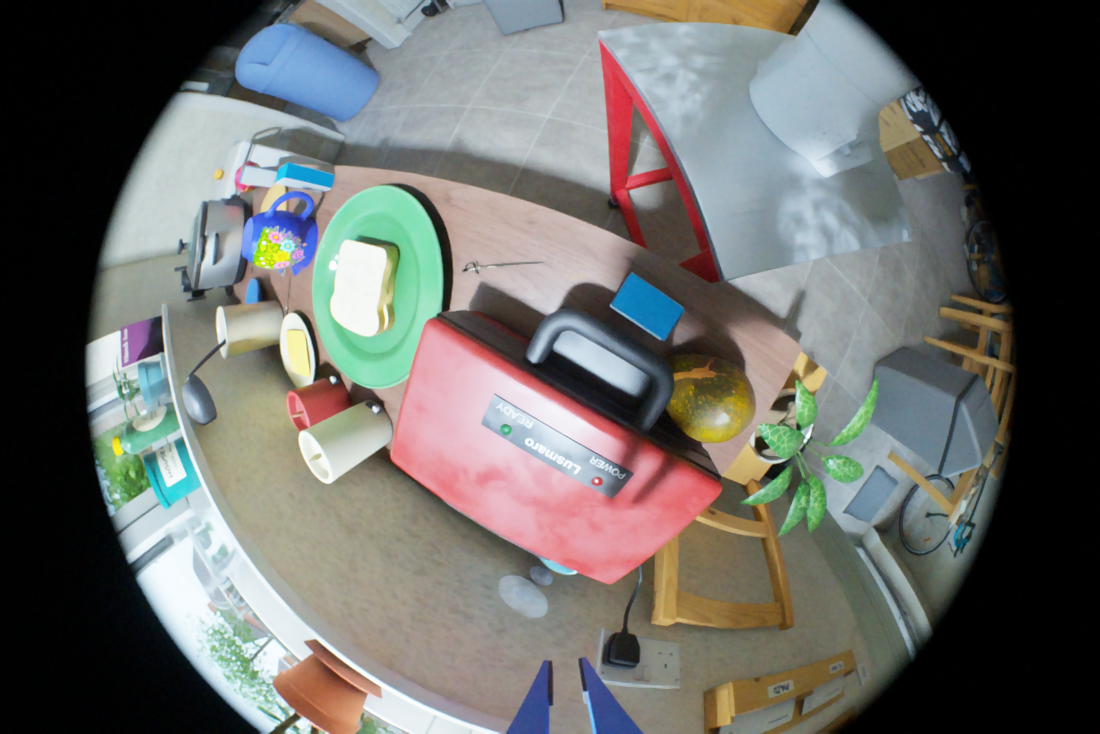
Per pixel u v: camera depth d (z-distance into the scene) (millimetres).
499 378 190
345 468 270
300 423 311
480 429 205
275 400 358
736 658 220
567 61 755
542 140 907
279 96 475
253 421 289
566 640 247
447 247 273
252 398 320
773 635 256
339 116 948
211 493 133
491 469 213
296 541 201
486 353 191
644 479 186
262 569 124
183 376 206
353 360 323
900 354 638
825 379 870
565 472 197
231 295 458
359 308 283
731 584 400
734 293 908
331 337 325
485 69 827
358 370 323
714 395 176
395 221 263
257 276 387
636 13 554
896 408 595
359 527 278
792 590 383
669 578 327
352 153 1082
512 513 222
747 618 279
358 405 331
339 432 271
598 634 265
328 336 325
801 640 223
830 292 777
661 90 193
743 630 280
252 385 341
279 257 258
